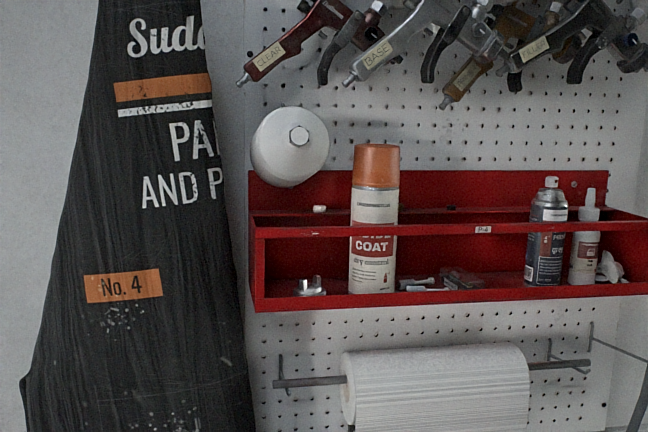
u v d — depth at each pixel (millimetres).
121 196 741
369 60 730
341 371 880
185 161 732
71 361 778
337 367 929
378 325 928
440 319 947
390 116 865
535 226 803
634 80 929
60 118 800
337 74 838
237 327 799
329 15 759
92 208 748
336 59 834
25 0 764
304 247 875
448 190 901
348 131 858
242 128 849
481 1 750
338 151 861
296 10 810
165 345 767
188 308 764
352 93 848
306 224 869
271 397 917
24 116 791
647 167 989
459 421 839
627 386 1071
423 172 888
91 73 729
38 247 828
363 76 732
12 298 835
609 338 1017
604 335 1013
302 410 932
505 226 794
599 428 1051
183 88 714
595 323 1005
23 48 775
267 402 918
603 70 915
